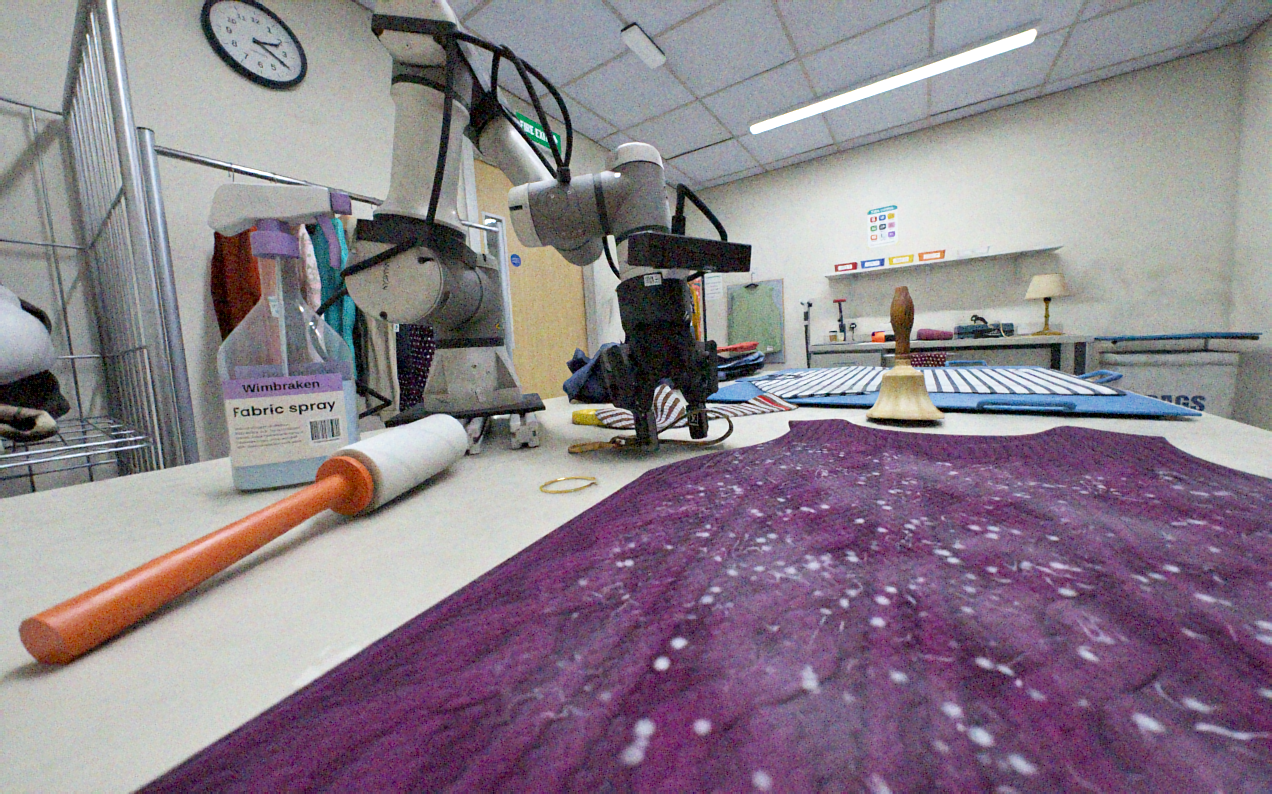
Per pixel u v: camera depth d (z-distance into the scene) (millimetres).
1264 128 2127
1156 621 128
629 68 2218
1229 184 2323
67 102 1081
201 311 1355
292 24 1552
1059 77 2496
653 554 184
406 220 409
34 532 288
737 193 3850
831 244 3458
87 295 1170
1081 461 280
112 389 1176
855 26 1998
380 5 389
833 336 3398
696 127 2869
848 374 979
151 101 1267
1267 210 2109
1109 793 82
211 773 98
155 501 343
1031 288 2560
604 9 1824
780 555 179
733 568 170
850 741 95
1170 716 98
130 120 725
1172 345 2493
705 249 363
